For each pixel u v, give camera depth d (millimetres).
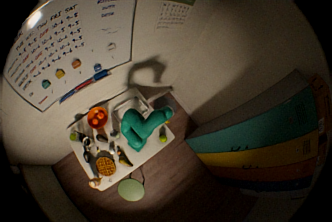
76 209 578
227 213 1222
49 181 503
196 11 568
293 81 303
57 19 115
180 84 1696
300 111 228
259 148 585
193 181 1467
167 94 2013
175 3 424
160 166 1459
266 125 482
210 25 767
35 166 381
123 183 872
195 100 1619
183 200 1279
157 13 454
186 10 521
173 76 1565
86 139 683
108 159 689
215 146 1070
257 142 589
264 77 644
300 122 235
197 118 1819
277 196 567
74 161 1069
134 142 591
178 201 1257
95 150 711
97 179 538
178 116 1888
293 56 287
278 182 410
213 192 1434
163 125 974
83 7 169
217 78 1102
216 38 821
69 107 589
